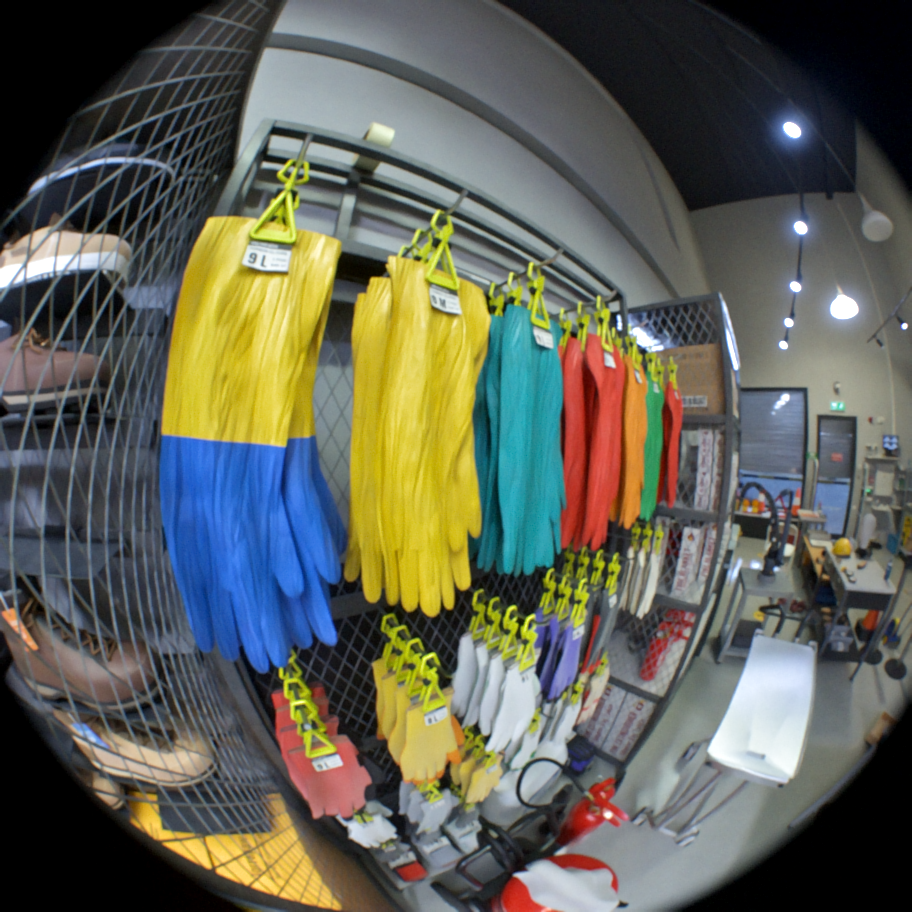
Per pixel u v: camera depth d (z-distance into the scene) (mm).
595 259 1174
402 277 246
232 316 152
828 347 2590
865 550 905
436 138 626
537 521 390
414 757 279
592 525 450
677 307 826
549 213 958
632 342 553
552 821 331
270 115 333
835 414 2630
